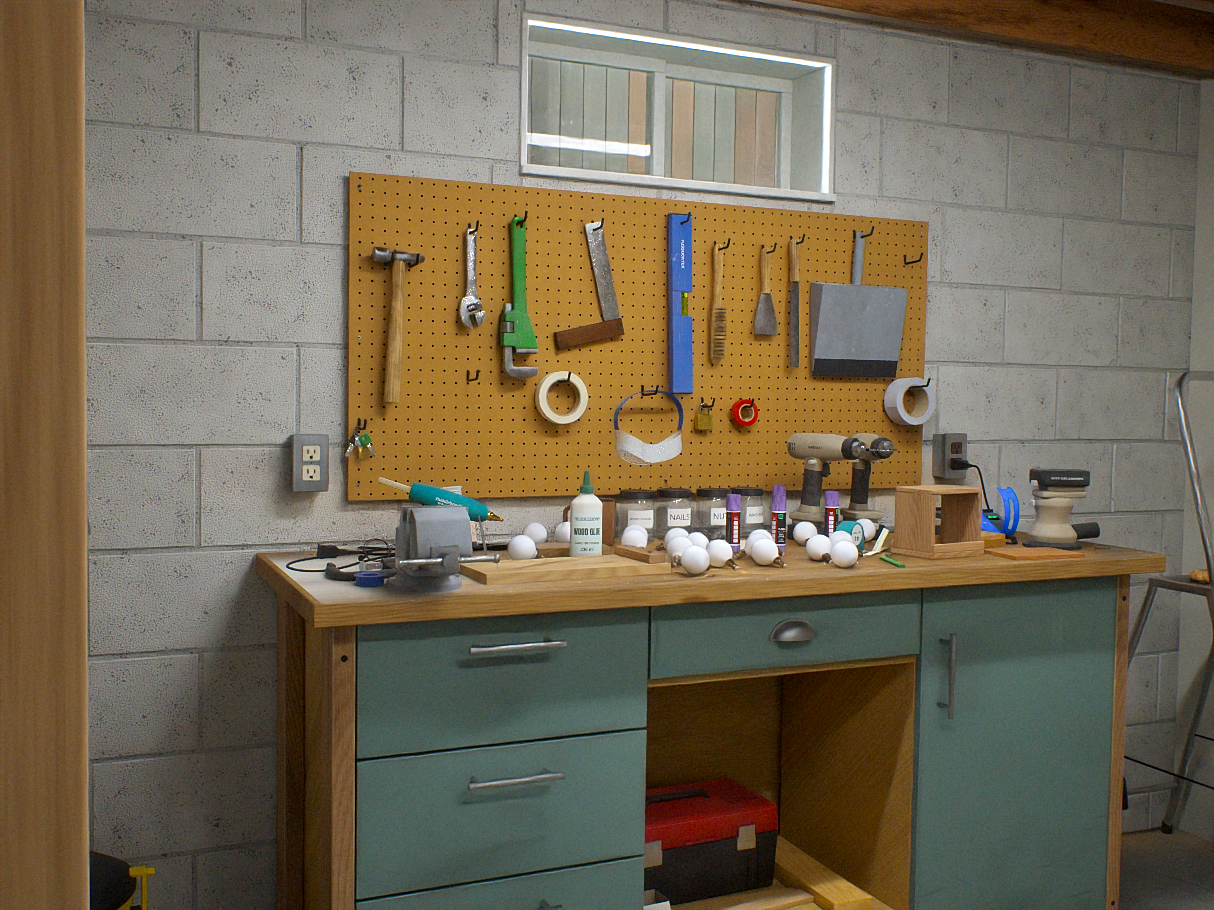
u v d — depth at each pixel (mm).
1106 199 3263
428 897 1997
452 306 2510
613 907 2138
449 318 2509
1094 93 3227
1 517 568
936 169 3027
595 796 2113
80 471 581
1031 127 3145
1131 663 3391
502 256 2549
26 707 577
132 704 2317
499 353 2558
